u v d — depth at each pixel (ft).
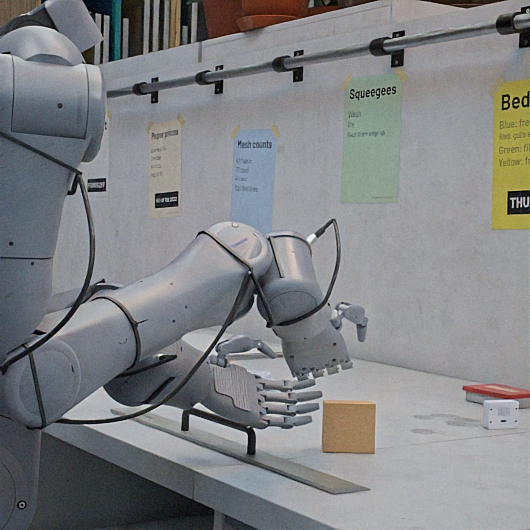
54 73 3.335
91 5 24.251
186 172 10.816
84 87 3.346
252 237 4.145
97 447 5.397
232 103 10.114
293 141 9.308
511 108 7.252
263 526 4.183
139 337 3.729
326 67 8.927
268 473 4.589
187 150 10.800
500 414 5.773
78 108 3.328
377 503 4.159
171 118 11.069
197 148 10.639
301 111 9.213
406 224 8.111
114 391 4.519
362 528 3.813
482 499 4.278
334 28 9.170
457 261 7.667
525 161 7.149
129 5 24.696
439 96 7.824
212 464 4.723
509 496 4.341
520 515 4.062
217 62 10.334
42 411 3.442
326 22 9.262
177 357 4.464
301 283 4.106
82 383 3.565
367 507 4.095
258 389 4.869
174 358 4.264
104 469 7.169
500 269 7.331
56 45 3.403
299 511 4.006
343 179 8.731
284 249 4.222
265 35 10.025
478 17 7.510
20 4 22.618
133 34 24.534
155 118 11.350
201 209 10.574
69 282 13.137
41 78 3.307
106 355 3.630
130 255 11.815
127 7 24.778
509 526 3.907
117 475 7.224
